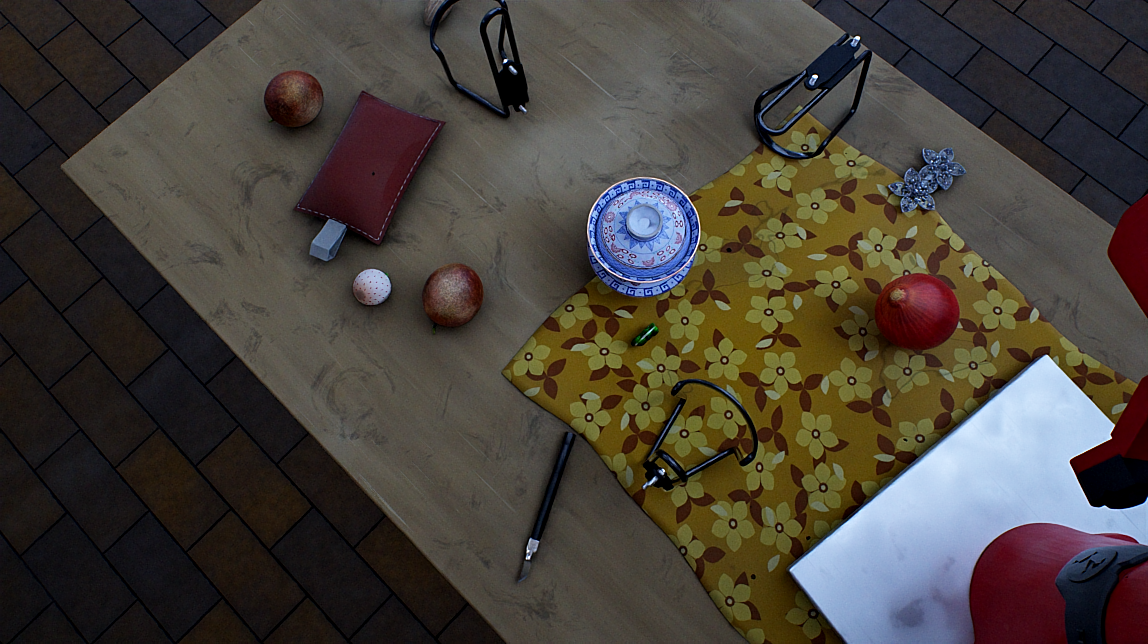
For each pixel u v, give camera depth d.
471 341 0.667
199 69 0.752
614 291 0.674
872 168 0.700
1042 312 0.659
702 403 0.645
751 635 0.593
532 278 0.682
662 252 0.601
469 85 0.738
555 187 0.706
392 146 0.681
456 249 0.691
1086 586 0.469
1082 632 0.458
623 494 0.627
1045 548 0.545
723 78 0.732
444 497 0.631
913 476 0.608
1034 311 0.658
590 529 0.620
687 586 0.606
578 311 0.670
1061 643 0.485
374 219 0.676
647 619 0.600
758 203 0.694
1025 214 0.685
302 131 0.730
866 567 0.591
